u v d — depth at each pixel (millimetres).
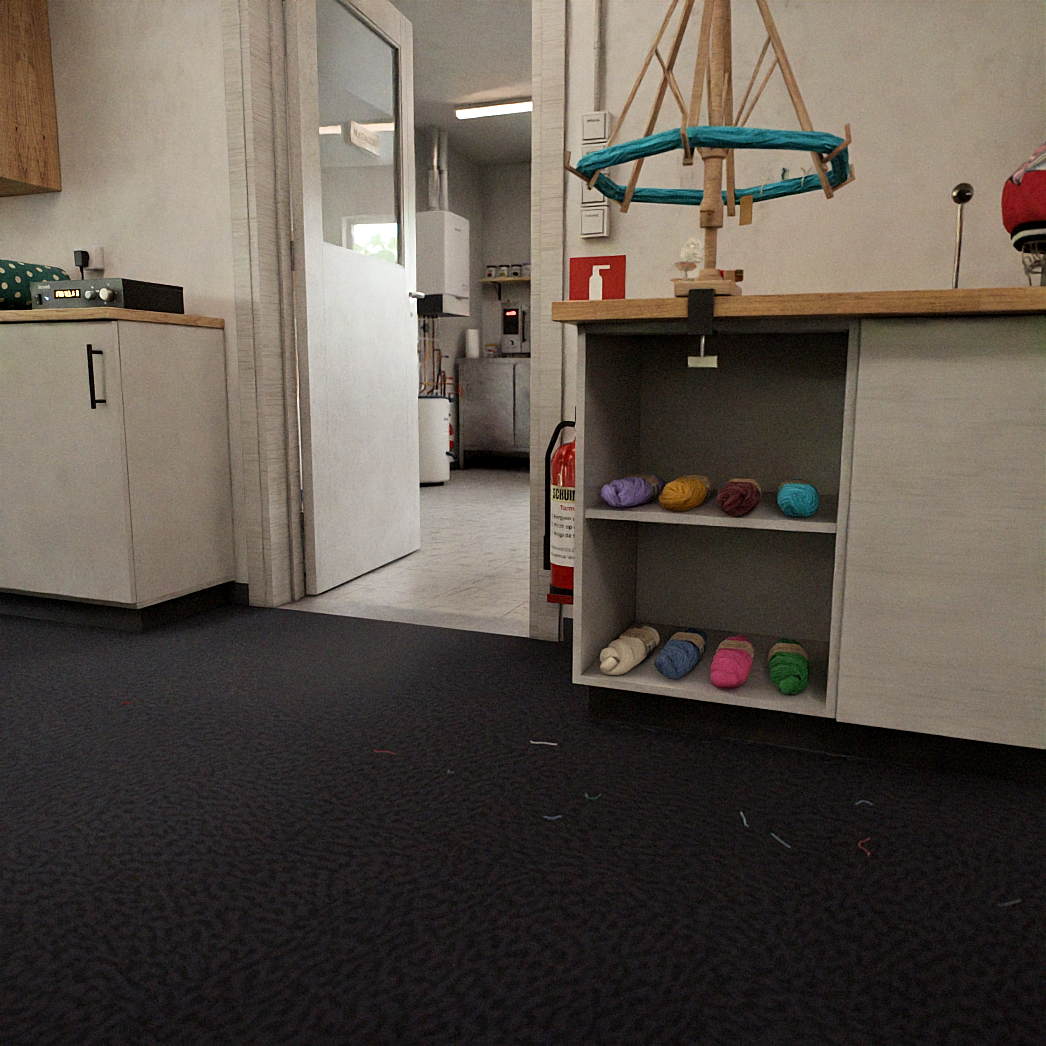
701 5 2054
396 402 3422
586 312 1599
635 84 1494
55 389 2400
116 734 1772
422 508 4961
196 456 2608
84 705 1929
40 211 2887
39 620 2610
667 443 2134
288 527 2810
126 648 2341
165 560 2518
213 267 2668
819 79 1986
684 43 2080
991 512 1471
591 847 1349
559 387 2305
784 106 2021
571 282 2263
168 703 1943
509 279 7156
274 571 2757
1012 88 1855
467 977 1053
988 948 1112
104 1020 980
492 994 1024
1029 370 1421
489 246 7388
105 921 1159
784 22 1995
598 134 2152
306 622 2602
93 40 2708
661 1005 1007
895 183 1961
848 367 1539
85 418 2375
